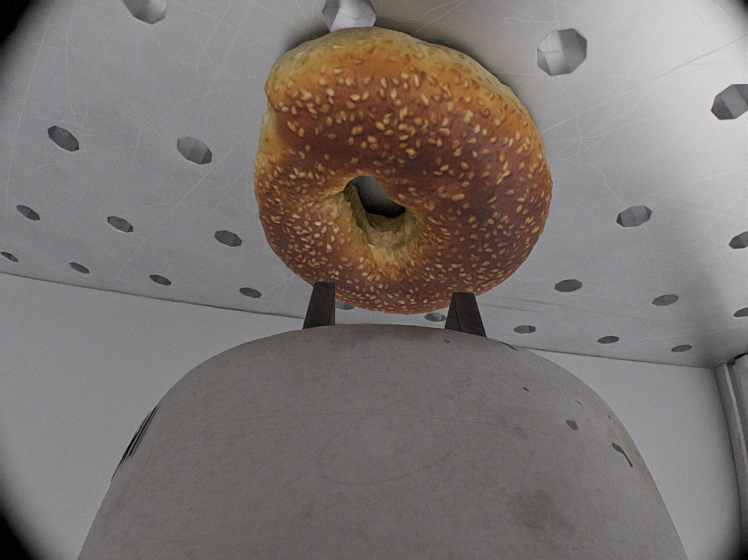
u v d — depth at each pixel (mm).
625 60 90
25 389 198
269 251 179
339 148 95
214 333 229
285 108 90
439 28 90
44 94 111
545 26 86
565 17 83
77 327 221
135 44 97
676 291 174
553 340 232
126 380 209
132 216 165
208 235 173
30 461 180
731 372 238
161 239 179
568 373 51
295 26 92
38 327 217
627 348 233
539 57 99
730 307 181
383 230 138
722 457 219
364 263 136
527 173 98
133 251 191
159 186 147
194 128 122
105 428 195
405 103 85
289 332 51
